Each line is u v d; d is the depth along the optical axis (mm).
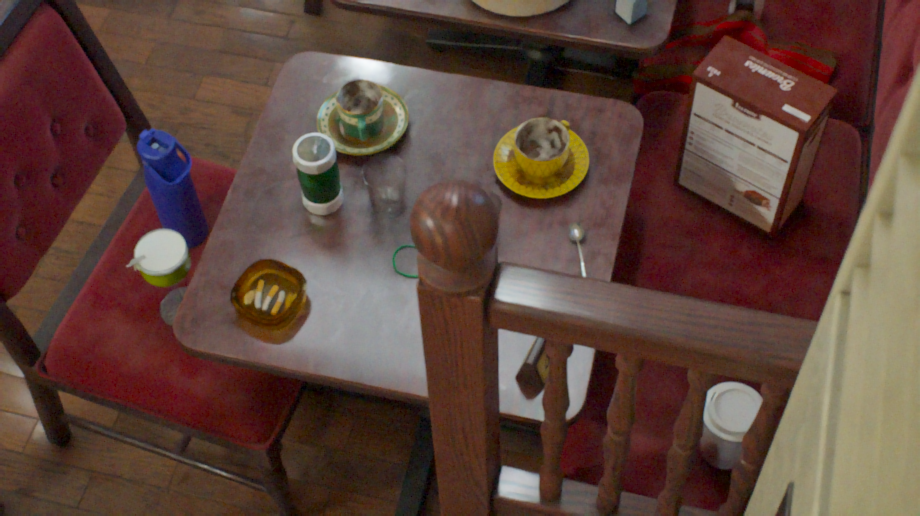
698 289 2067
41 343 2155
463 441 1536
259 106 2886
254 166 1971
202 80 2938
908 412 642
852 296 908
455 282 1251
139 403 2070
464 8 2143
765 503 1170
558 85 2881
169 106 2898
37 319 2589
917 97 780
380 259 1863
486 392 1427
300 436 2414
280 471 2138
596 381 1981
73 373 2089
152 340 2071
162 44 3008
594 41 2092
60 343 2087
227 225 1910
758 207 2079
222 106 2891
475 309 1274
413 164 1960
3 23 1948
